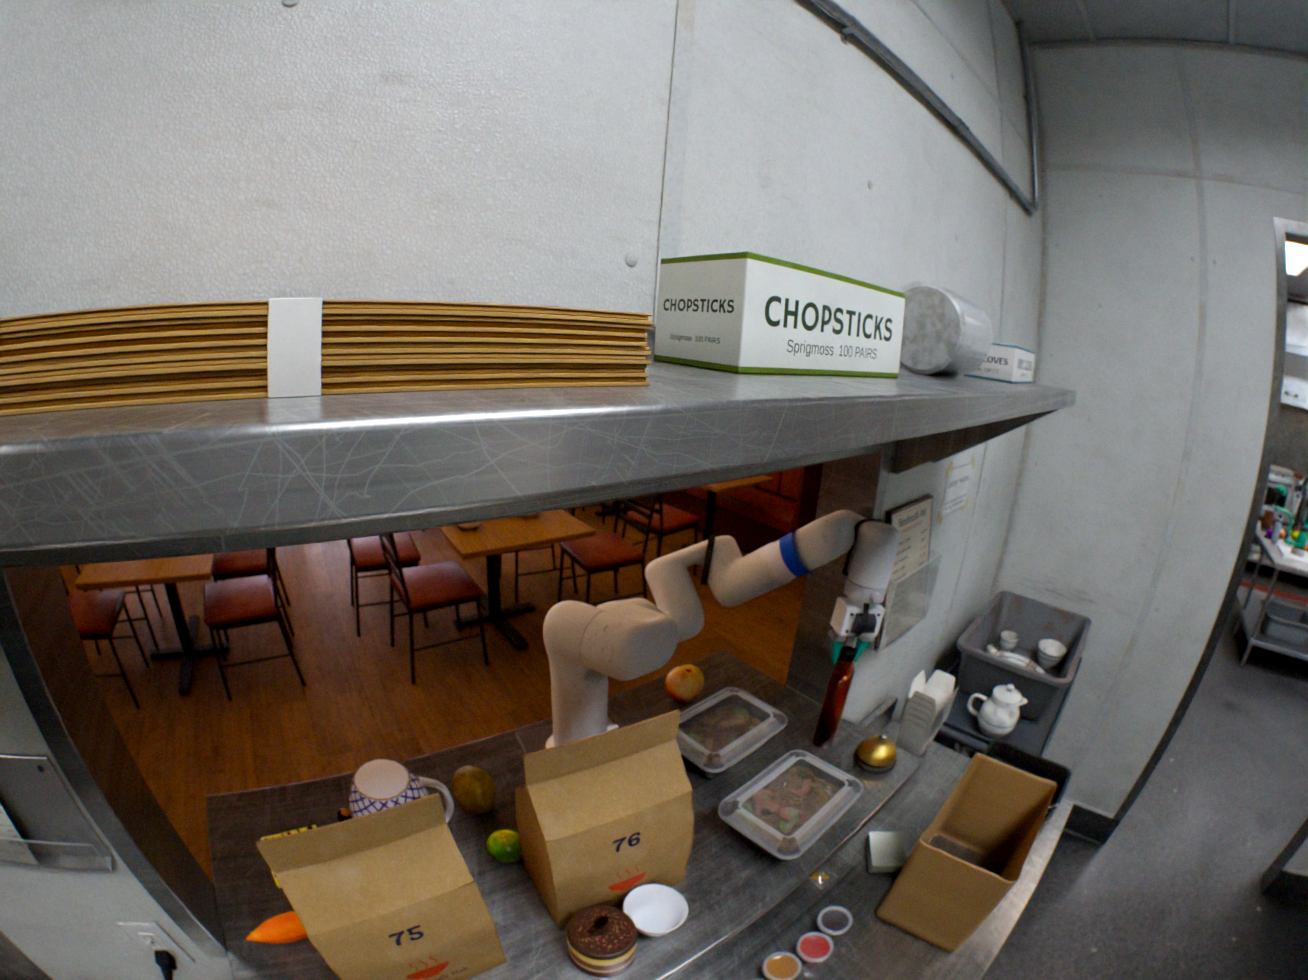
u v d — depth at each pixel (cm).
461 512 46.1
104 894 18.1
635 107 49.7
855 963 55.8
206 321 13.4
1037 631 157.8
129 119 21.1
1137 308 135.5
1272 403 95.9
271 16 26.1
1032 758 85.4
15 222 16.0
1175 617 123.7
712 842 68.1
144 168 23.3
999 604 167.0
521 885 56.3
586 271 50.3
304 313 15.5
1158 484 132.7
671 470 20.8
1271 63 66.5
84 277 21.9
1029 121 140.9
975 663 134.6
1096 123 134.1
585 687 78.9
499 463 16.2
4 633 17.0
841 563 101.3
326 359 16.5
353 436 13.2
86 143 19.0
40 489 7.0
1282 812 81.0
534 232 46.1
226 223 29.1
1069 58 134.7
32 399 9.0
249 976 25.8
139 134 22.2
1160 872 96.9
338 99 32.2
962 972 48.4
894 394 32.2
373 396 17.1
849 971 54.3
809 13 63.5
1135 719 130.0
